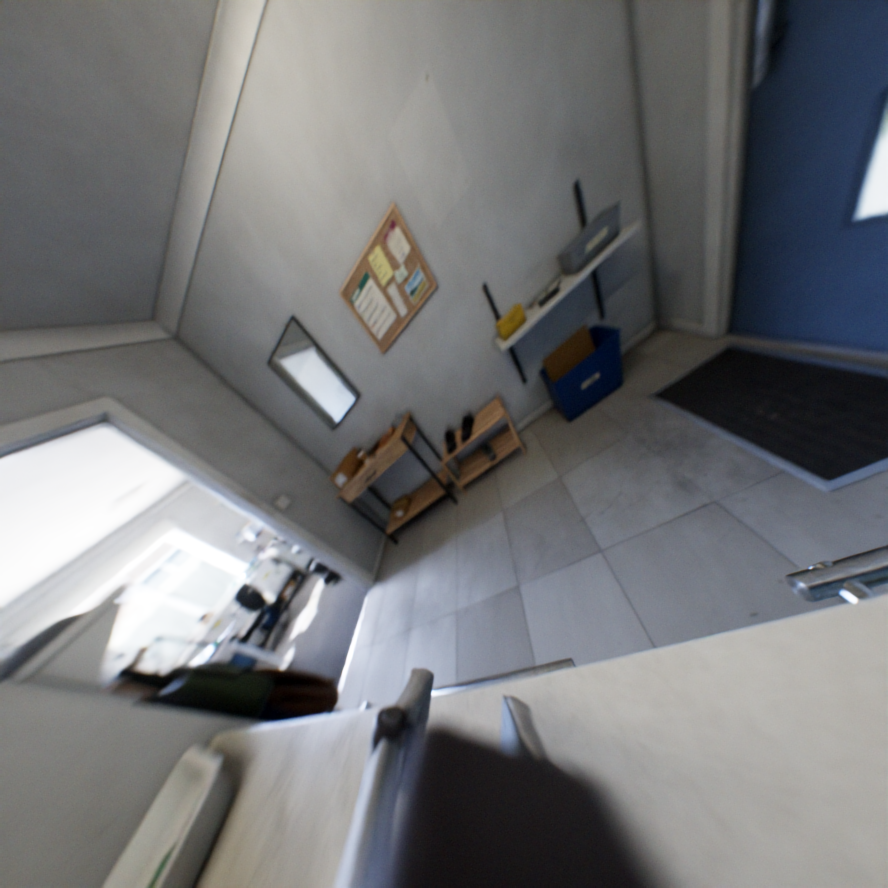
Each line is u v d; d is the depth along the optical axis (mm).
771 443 699
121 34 656
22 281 817
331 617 2181
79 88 660
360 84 895
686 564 681
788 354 804
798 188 645
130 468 2029
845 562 129
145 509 2773
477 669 938
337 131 964
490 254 1201
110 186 838
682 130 823
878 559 122
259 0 785
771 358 838
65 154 715
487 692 144
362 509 2244
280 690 893
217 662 537
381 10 803
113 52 665
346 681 1466
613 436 1151
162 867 262
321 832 164
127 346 1208
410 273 1241
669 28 728
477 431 1545
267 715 780
